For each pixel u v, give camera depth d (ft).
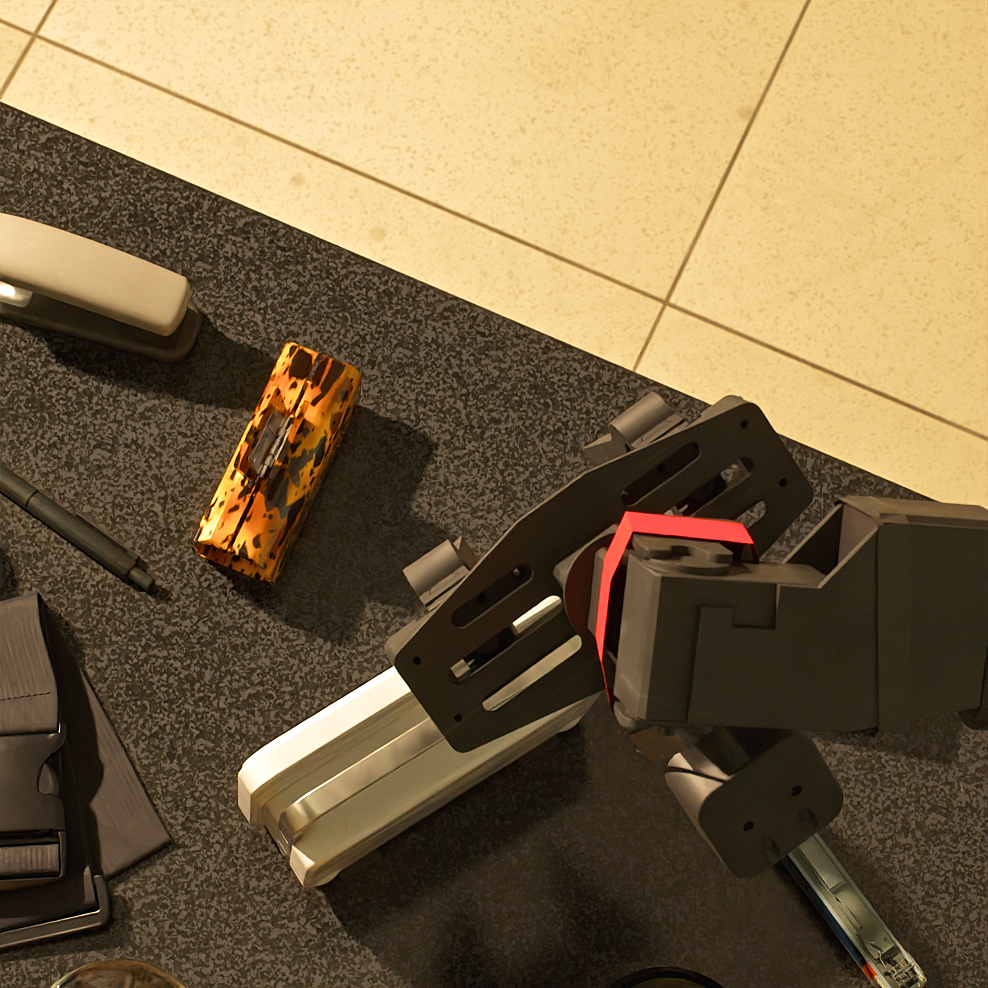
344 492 4.562
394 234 8.127
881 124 8.325
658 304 8.098
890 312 8.128
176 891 4.335
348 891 4.349
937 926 4.380
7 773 4.301
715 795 3.117
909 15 8.450
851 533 2.902
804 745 3.139
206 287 4.667
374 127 8.236
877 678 2.844
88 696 4.418
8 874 4.262
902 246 8.199
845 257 8.178
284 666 4.461
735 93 8.334
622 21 8.393
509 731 3.183
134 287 4.489
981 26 8.450
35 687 4.359
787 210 8.217
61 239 4.484
